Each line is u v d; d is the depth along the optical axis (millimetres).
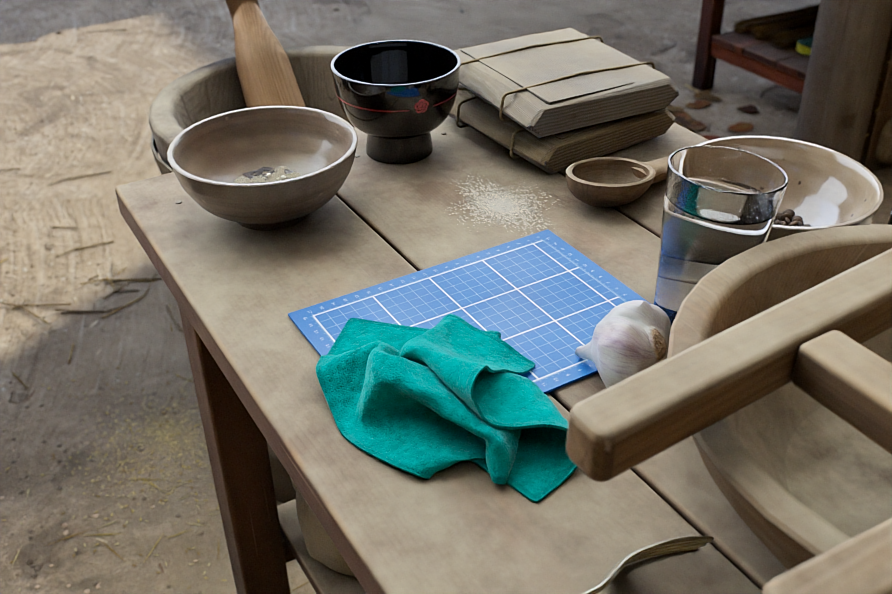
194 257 804
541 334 702
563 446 601
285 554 1159
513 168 933
